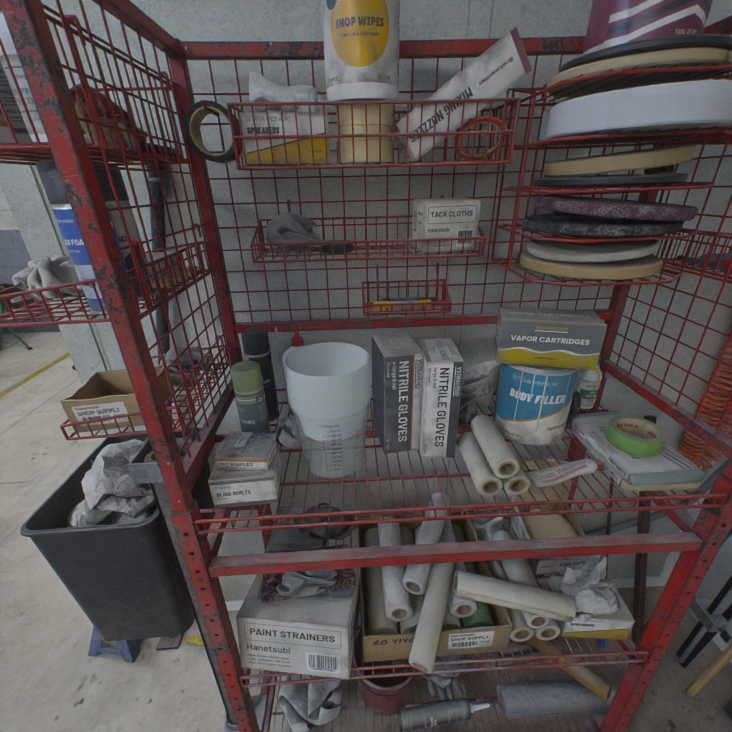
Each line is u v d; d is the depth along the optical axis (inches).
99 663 58.86
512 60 26.40
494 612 40.79
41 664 59.09
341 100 27.13
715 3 33.54
